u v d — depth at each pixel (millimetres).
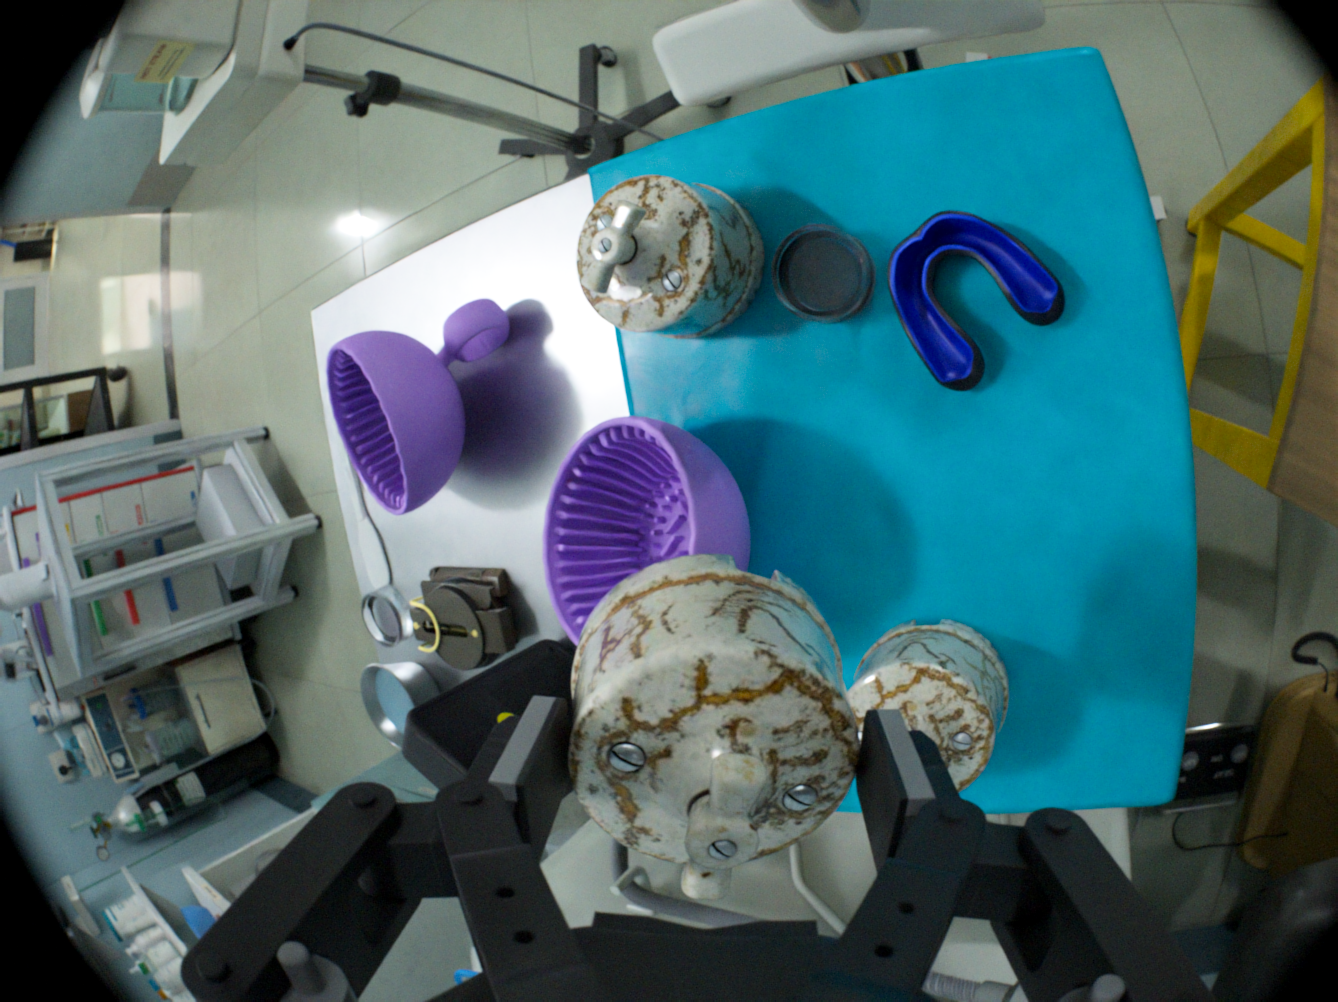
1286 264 706
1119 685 250
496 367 363
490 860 86
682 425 320
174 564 1348
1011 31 233
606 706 139
